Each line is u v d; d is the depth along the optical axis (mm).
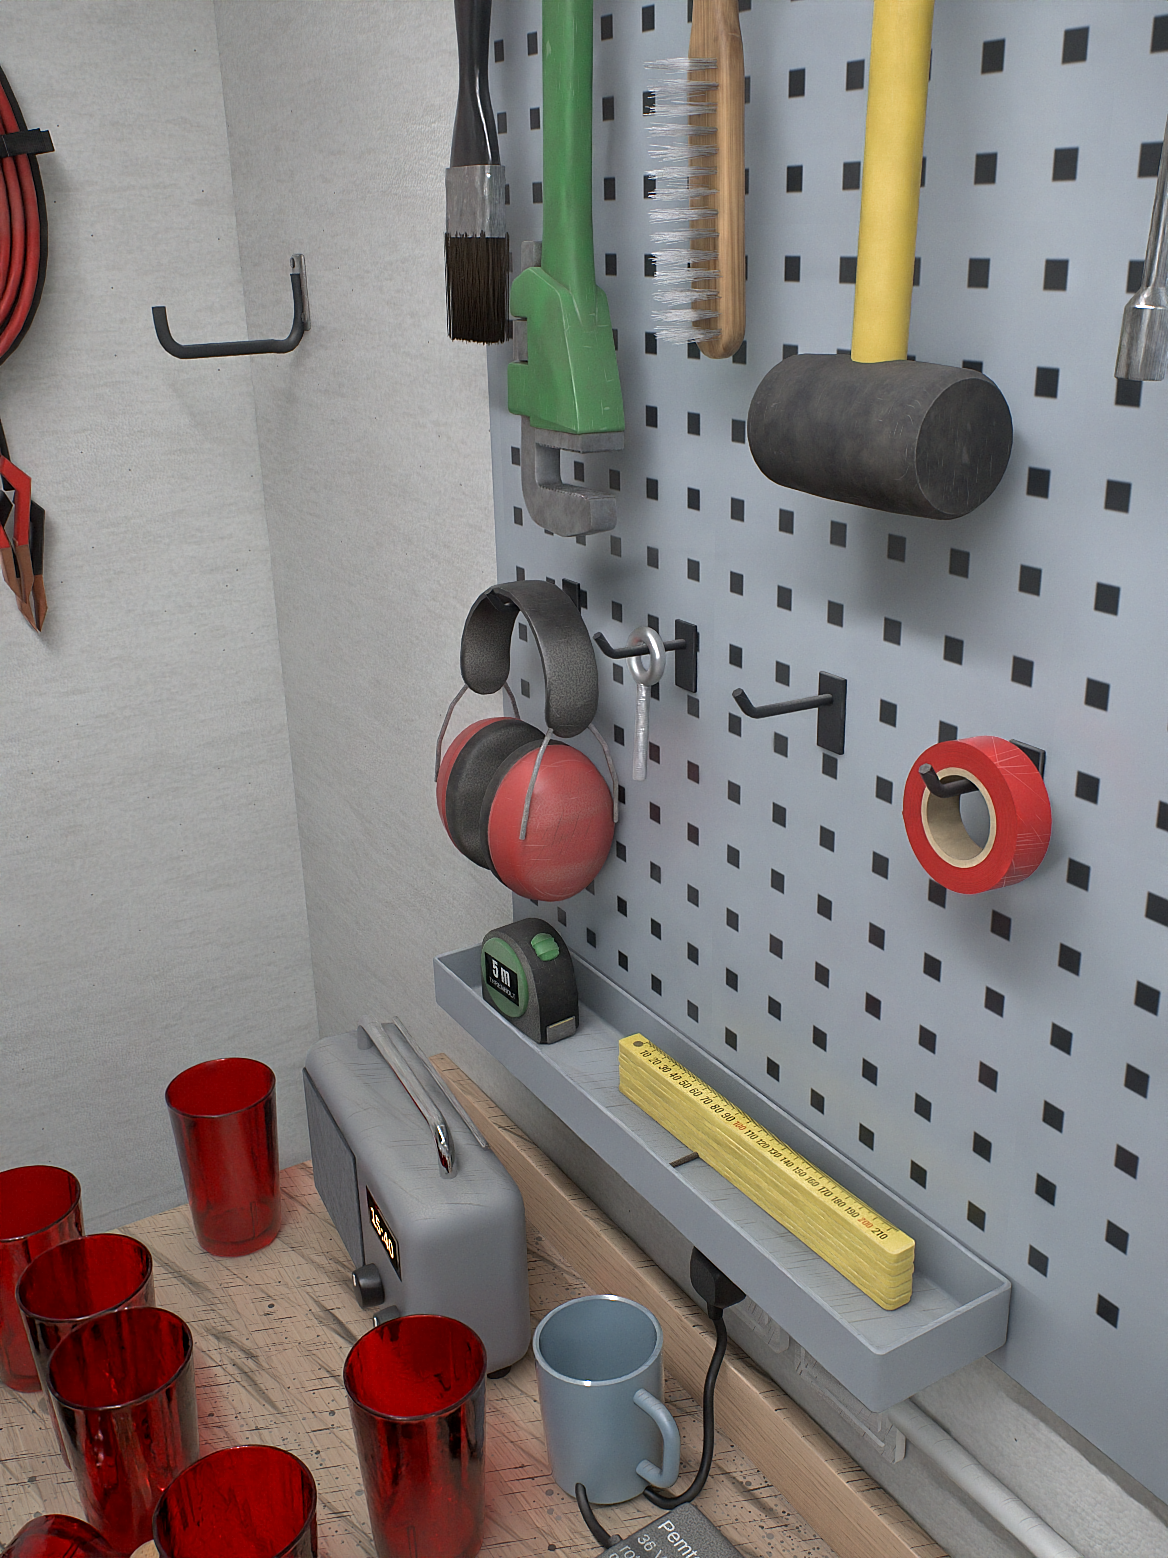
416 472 1087
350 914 1422
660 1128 848
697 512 762
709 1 619
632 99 736
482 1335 960
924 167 582
